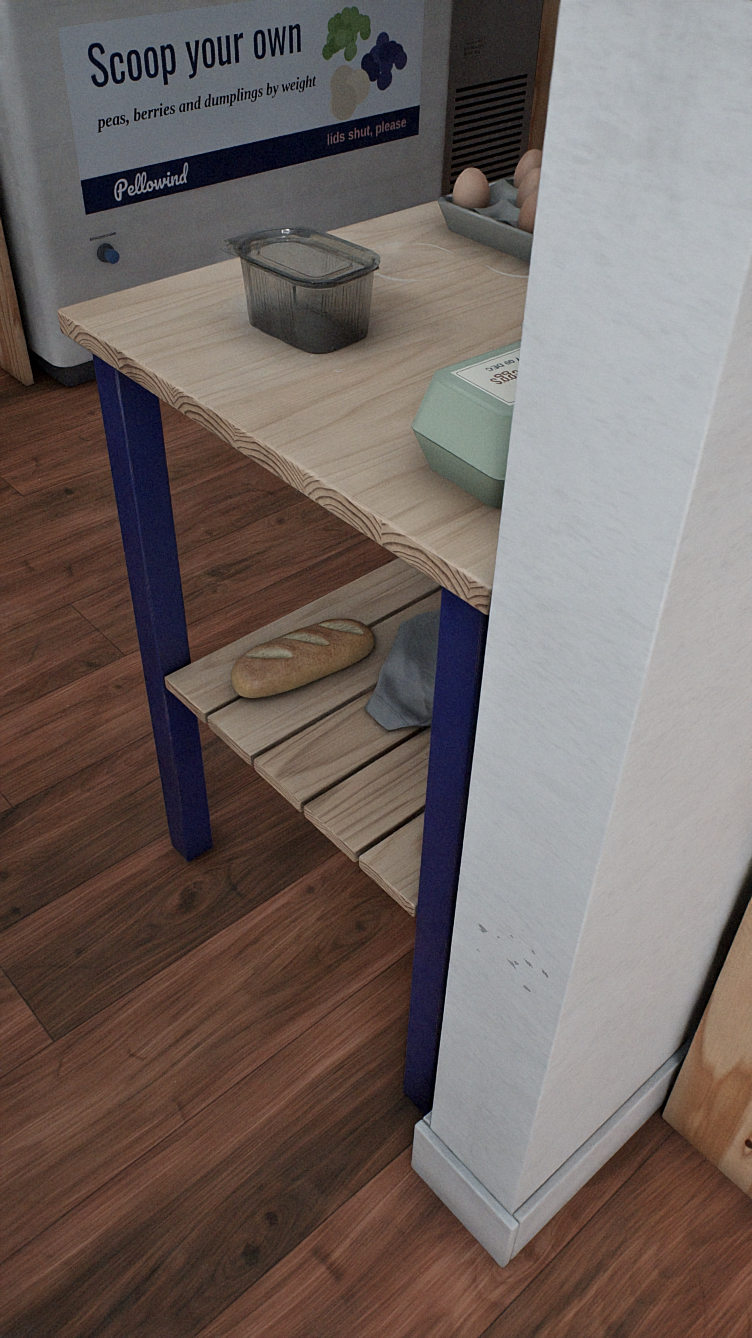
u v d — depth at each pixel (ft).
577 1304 3.681
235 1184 3.957
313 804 3.785
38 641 6.236
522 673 2.287
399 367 3.148
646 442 1.772
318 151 8.830
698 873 2.972
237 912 4.855
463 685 2.707
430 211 4.149
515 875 2.655
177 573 4.053
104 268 8.087
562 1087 3.174
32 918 4.809
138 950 4.696
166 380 3.065
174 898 4.905
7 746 5.601
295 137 8.616
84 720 5.756
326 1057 4.339
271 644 4.171
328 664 4.220
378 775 3.895
